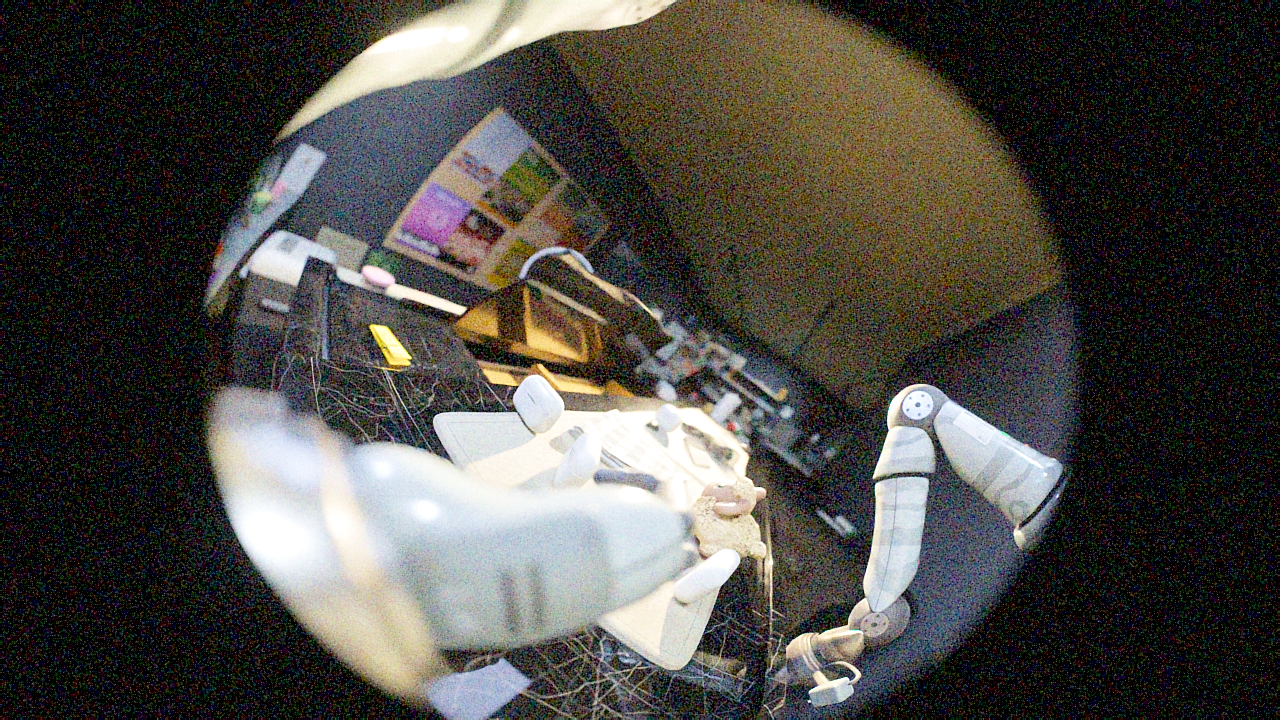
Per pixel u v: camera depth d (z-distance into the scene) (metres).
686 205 3.192
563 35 1.006
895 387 2.207
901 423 0.204
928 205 0.956
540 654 0.077
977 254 0.888
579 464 0.196
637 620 0.125
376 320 0.312
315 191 0.833
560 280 0.557
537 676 0.064
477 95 1.174
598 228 3.048
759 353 7.451
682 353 8.194
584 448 0.211
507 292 0.509
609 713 0.056
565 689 0.063
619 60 1.198
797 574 0.330
